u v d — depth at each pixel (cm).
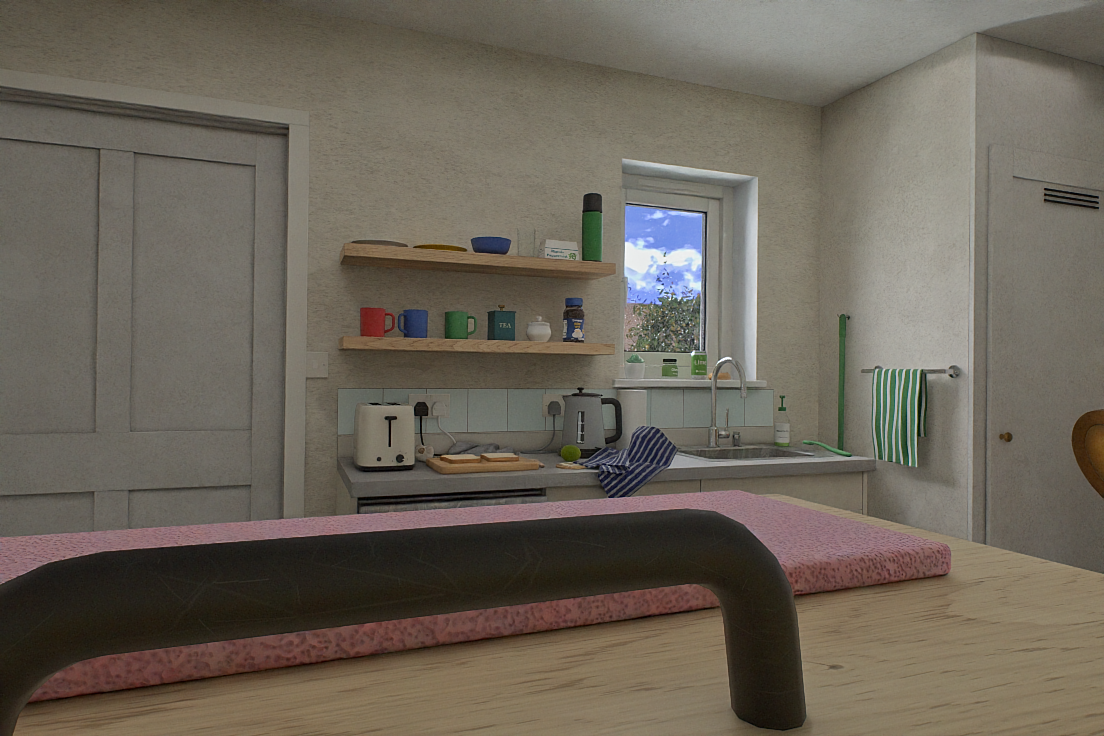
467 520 29.2
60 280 210.2
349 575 11.3
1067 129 254.6
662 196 299.4
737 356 305.9
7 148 205.4
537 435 255.9
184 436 221.0
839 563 24.0
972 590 24.4
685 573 13.8
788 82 281.2
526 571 12.4
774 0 219.7
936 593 24.0
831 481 242.4
